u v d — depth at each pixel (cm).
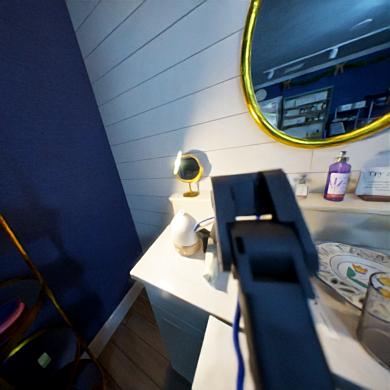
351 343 25.8
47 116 70.2
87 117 87.9
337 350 25.3
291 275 12.1
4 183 57.6
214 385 23.2
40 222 67.6
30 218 64.5
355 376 22.5
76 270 81.9
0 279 56.6
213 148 66.6
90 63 84.4
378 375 22.3
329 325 28.4
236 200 17.1
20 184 61.7
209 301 36.6
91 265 89.8
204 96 60.6
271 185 14.6
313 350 9.6
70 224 79.2
